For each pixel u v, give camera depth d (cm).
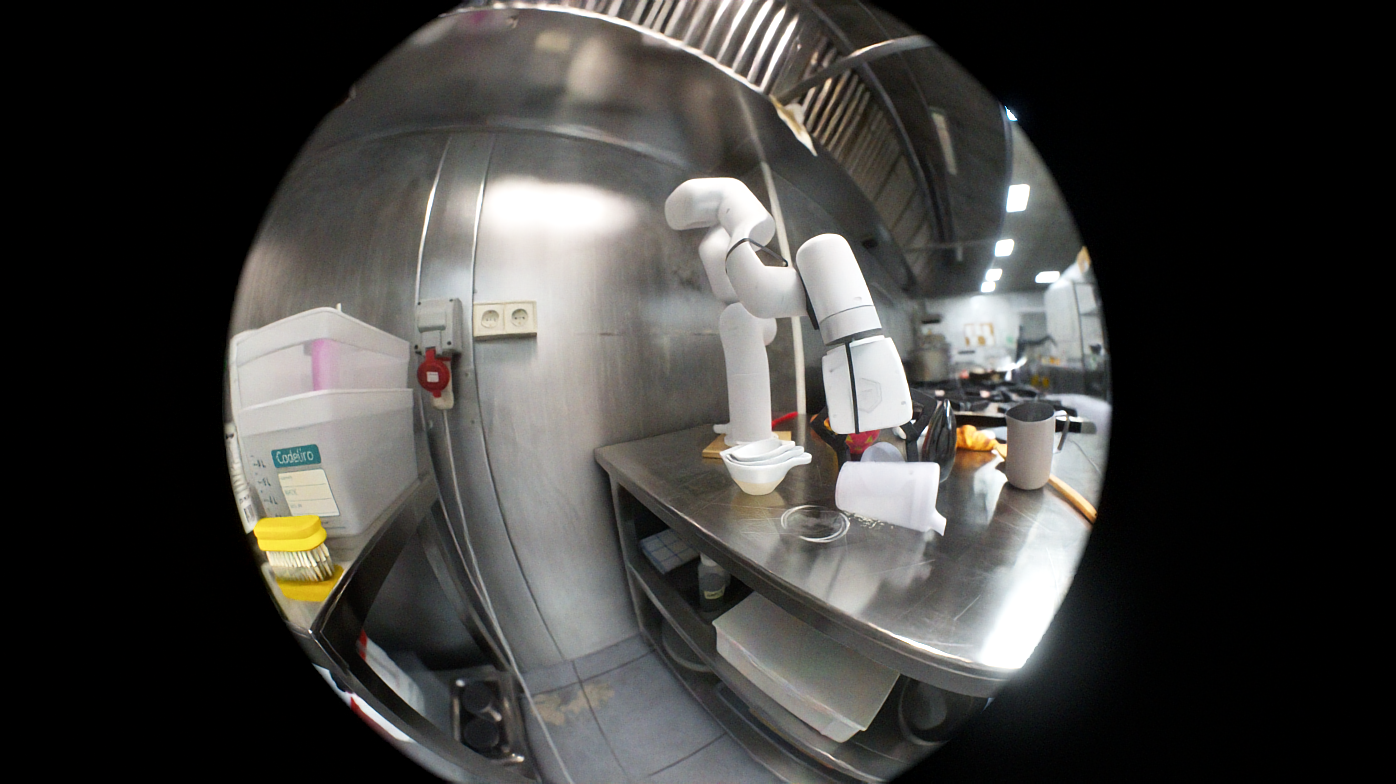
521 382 59.7
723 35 31.5
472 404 53.3
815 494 31.4
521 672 53.7
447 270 47.6
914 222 131.0
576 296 66.1
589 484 69.6
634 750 31.1
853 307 23.5
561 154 58.8
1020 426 14.4
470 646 46.4
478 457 54.2
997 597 6.0
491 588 53.3
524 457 60.3
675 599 50.8
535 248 59.0
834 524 23.8
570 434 66.7
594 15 18.3
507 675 42.6
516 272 57.1
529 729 32.5
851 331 23.9
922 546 15.7
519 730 25.7
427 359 39.4
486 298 53.7
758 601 37.9
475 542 52.4
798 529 24.6
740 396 52.9
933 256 188.8
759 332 50.2
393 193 34.4
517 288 57.6
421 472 42.7
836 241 23.7
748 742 25.8
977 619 5.9
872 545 18.7
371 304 37.1
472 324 52.4
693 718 42.0
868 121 60.4
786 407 96.3
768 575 19.1
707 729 37.6
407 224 39.2
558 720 38.5
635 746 32.5
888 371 22.2
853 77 41.7
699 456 54.6
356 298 34.3
